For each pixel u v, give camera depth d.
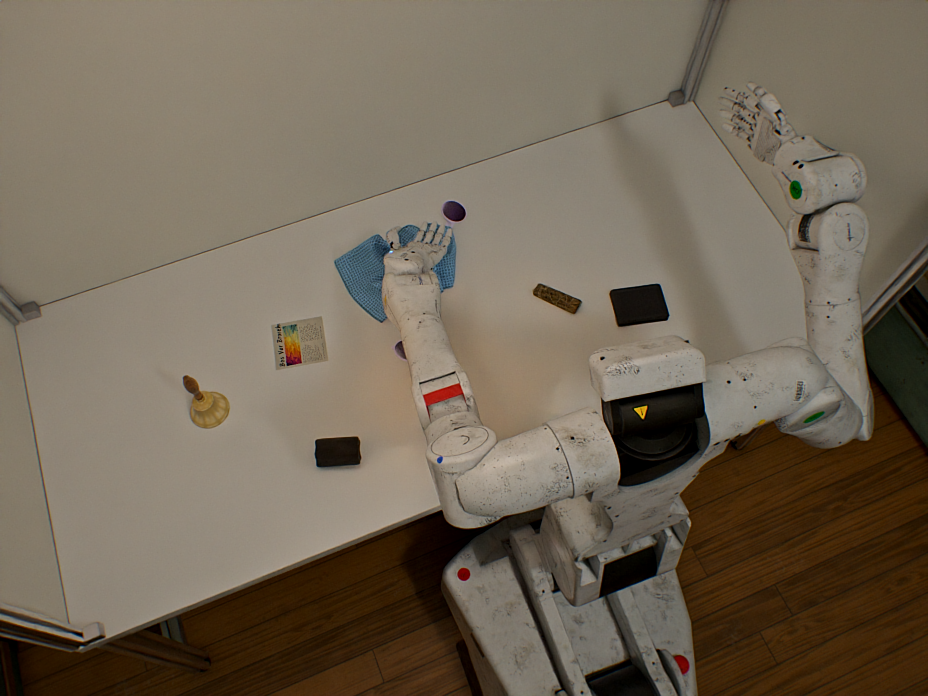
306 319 1.762
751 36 1.726
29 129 1.385
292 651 2.144
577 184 1.918
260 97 1.521
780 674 2.108
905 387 2.313
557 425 0.992
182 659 1.902
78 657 2.142
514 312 1.766
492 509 0.977
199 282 1.807
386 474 1.605
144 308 1.779
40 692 2.105
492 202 1.897
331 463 1.579
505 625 1.807
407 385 1.691
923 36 1.313
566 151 1.962
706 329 1.743
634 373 0.942
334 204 1.877
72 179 1.515
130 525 1.565
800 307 1.765
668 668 1.710
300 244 1.850
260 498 1.586
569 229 1.861
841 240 1.180
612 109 1.979
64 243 1.649
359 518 1.567
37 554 1.459
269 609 2.192
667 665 1.710
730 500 2.314
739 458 2.369
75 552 1.543
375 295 1.775
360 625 2.172
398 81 1.622
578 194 1.905
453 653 2.138
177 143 1.538
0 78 1.284
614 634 1.813
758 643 2.142
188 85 1.434
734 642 2.144
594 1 1.643
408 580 2.223
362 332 1.747
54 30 1.250
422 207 1.892
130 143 1.495
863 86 1.474
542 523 1.395
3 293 1.688
